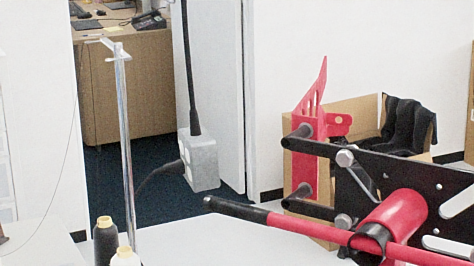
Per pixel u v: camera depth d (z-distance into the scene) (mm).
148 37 5119
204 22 4566
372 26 4397
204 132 1617
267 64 4212
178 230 4183
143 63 5159
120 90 1428
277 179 4459
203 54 4660
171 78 5268
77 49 4979
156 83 5237
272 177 4442
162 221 4284
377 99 4349
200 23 4620
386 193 1906
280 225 1800
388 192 1902
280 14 4152
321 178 3868
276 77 4257
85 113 5112
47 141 3866
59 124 3863
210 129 4763
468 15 4631
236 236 4106
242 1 4357
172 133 5514
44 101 3800
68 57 3780
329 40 4317
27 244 2464
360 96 4289
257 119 4285
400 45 4510
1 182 3150
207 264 3852
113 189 4681
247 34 4169
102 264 1602
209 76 4637
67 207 4012
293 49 4246
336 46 4346
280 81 4274
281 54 4226
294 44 4239
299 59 4279
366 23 4376
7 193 3173
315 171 2138
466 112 4849
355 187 1946
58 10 3695
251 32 4145
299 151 2017
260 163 4383
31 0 3634
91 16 5487
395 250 1664
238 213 1853
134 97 5206
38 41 3702
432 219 1863
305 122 2106
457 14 4598
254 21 4101
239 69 4300
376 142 4224
